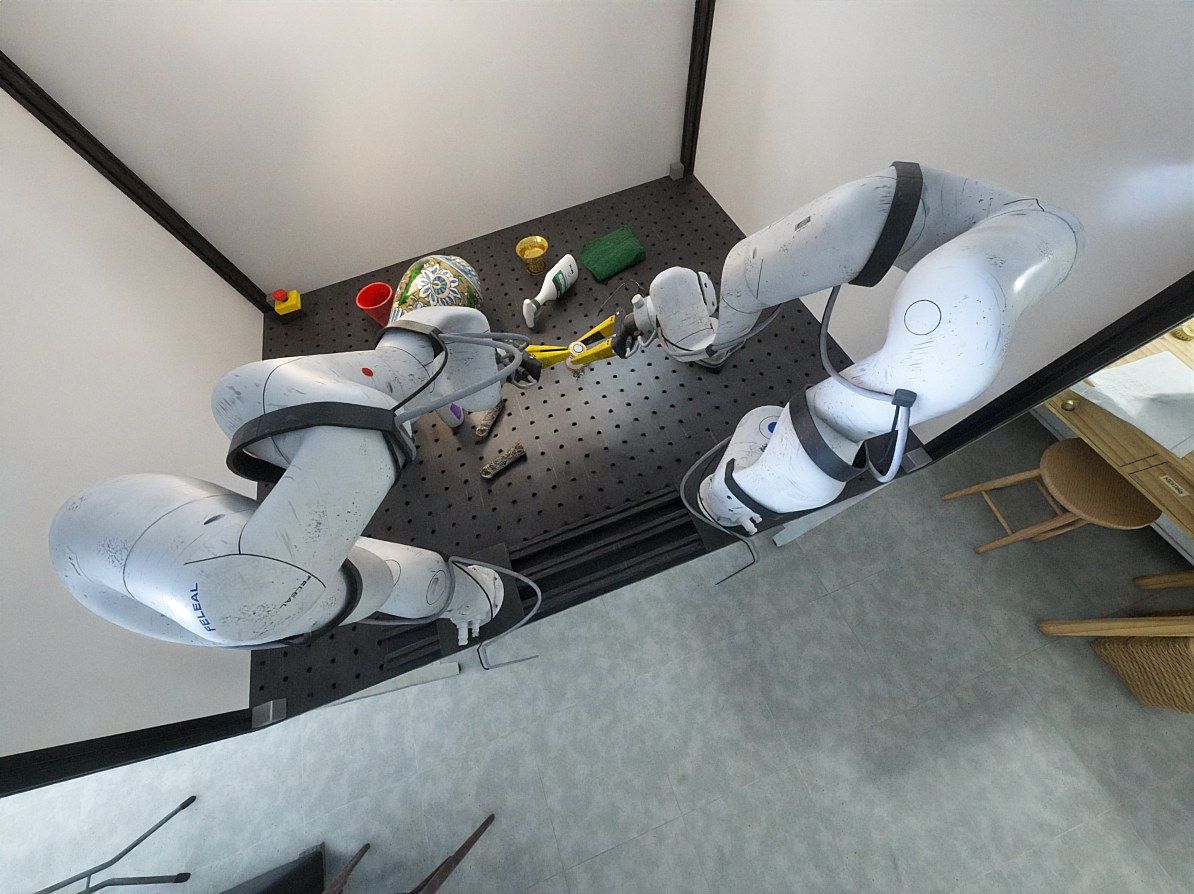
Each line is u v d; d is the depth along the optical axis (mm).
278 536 236
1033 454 1745
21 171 726
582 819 1356
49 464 614
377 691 1069
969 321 267
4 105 739
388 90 954
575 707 1500
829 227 334
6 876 1443
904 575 1586
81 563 238
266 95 893
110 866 1426
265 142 958
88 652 579
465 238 1325
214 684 730
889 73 678
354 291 1276
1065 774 1288
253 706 776
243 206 1049
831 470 401
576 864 1308
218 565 220
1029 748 1324
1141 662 1295
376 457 285
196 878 1388
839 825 1288
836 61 758
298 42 843
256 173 1001
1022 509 1651
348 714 1563
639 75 1103
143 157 909
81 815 1503
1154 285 484
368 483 284
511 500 911
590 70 1056
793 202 984
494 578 798
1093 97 477
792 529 1483
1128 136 463
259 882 1220
